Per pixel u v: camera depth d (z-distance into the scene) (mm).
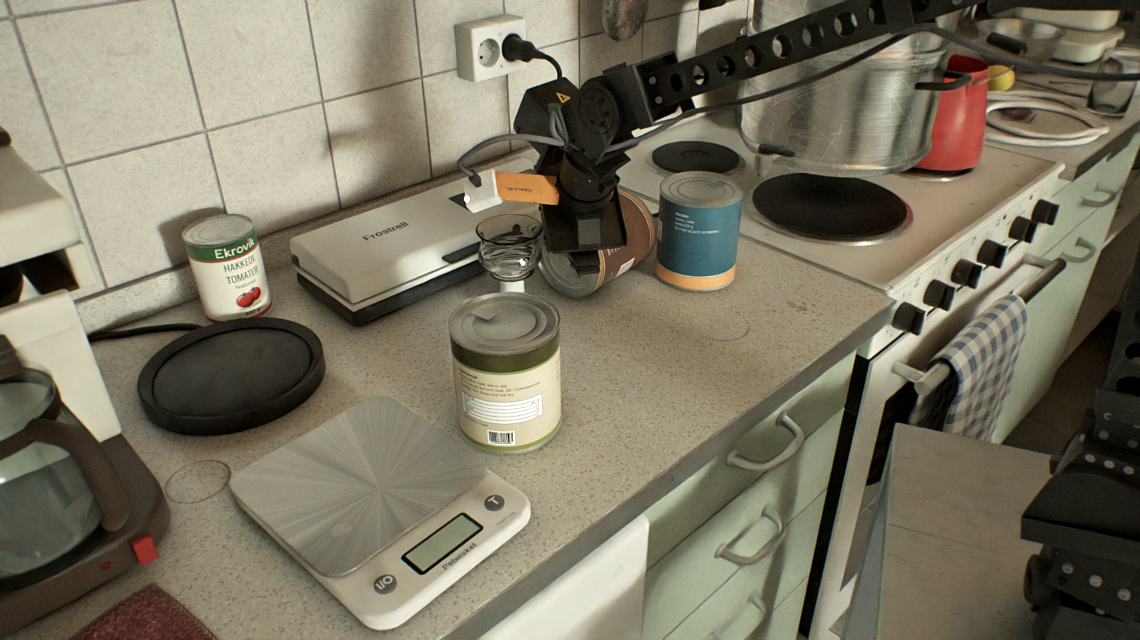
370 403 801
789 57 647
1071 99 1657
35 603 604
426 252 980
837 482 1216
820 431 1093
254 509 682
